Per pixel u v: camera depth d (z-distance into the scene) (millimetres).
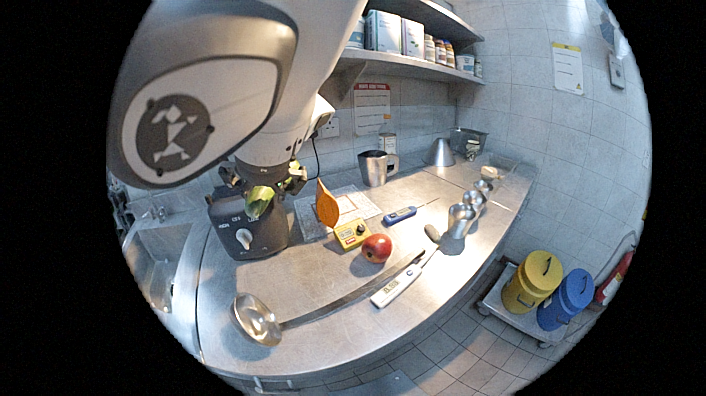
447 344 496
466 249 347
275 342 112
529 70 671
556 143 625
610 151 261
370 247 318
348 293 258
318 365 99
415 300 239
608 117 248
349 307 227
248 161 120
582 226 429
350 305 232
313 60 80
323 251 363
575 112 470
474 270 282
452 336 544
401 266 297
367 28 492
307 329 168
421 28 552
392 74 822
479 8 770
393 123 940
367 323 196
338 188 658
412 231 433
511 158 926
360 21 436
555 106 587
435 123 1140
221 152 51
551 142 656
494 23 738
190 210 395
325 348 137
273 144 116
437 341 534
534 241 767
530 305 351
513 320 405
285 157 142
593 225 343
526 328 295
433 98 1066
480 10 772
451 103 1190
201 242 275
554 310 228
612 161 247
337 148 799
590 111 370
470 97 1111
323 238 406
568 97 491
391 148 788
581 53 300
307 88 98
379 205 556
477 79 844
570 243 491
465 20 911
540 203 749
